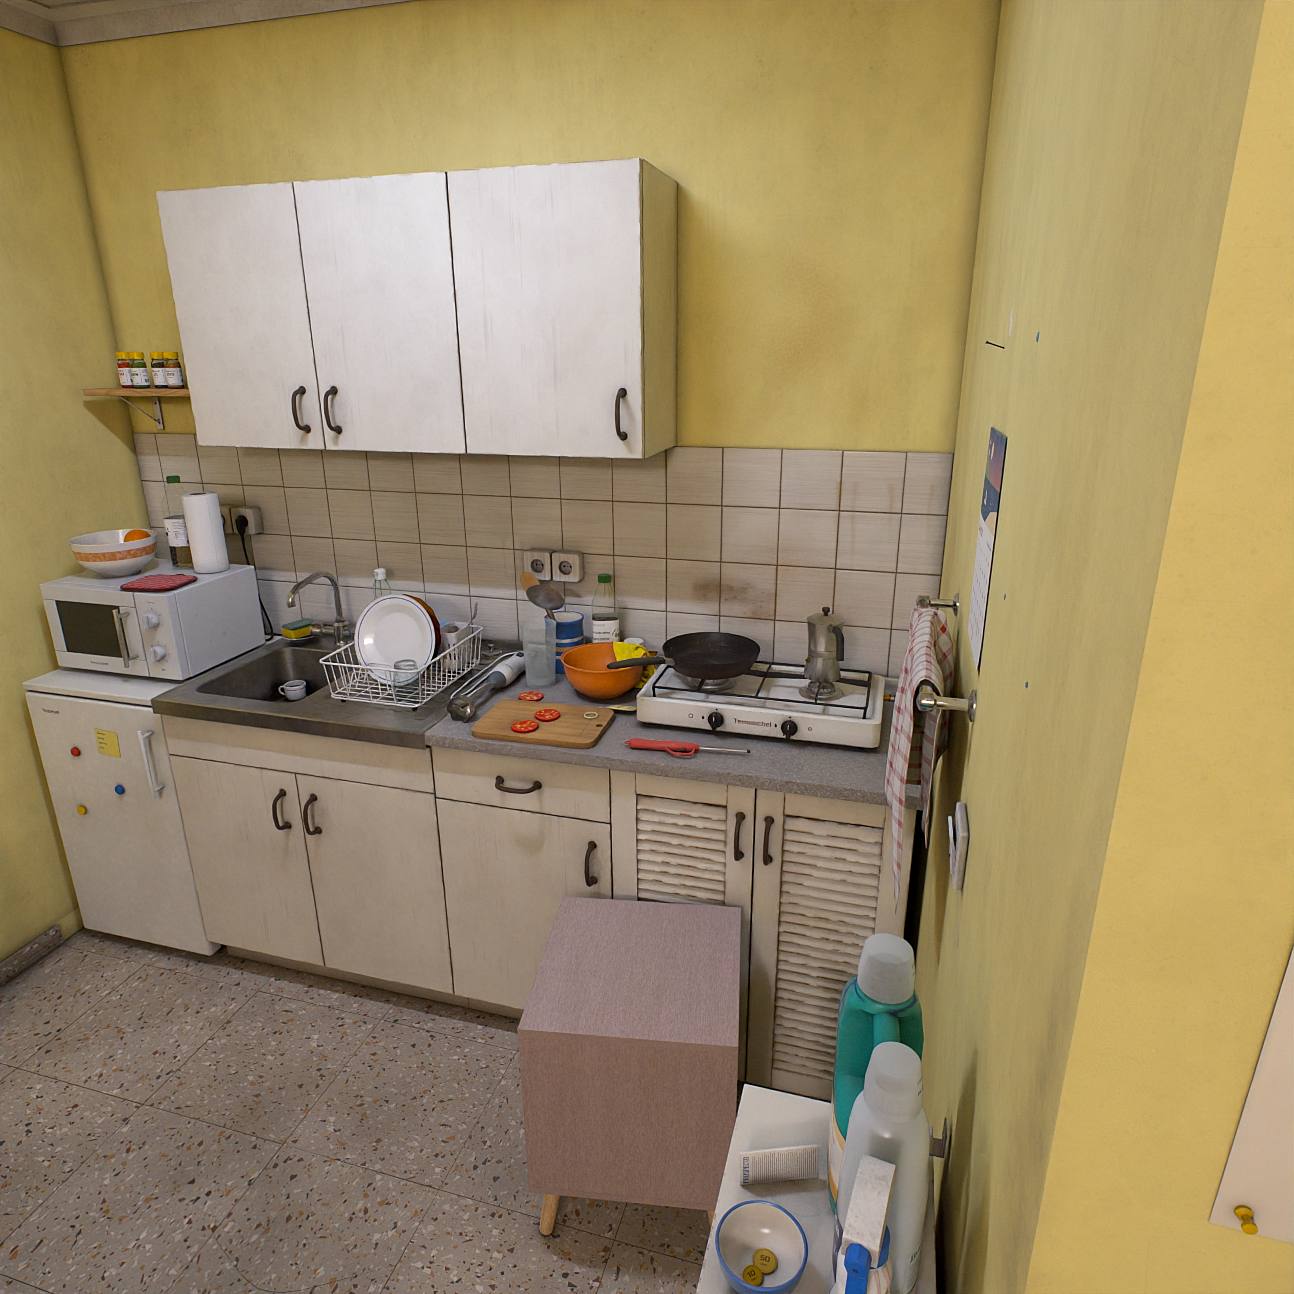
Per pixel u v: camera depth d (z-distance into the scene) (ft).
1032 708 2.241
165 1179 6.184
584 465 7.672
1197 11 1.316
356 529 8.552
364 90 7.230
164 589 7.557
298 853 7.464
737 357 7.041
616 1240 5.741
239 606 8.333
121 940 8.694
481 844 6.859
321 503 8.573
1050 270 2.580
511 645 8.398
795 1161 3.097
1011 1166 1.995
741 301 6.899
